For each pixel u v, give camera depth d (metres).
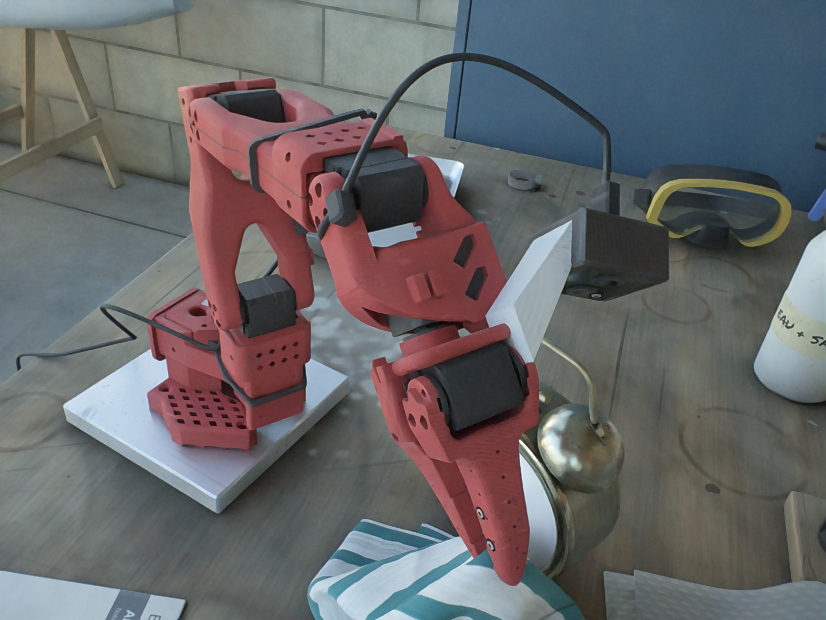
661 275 0.284
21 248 2.287
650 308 0.734
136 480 0.504
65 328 1.984
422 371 0.271
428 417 0.253
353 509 0.499
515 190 0.931
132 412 0.531
